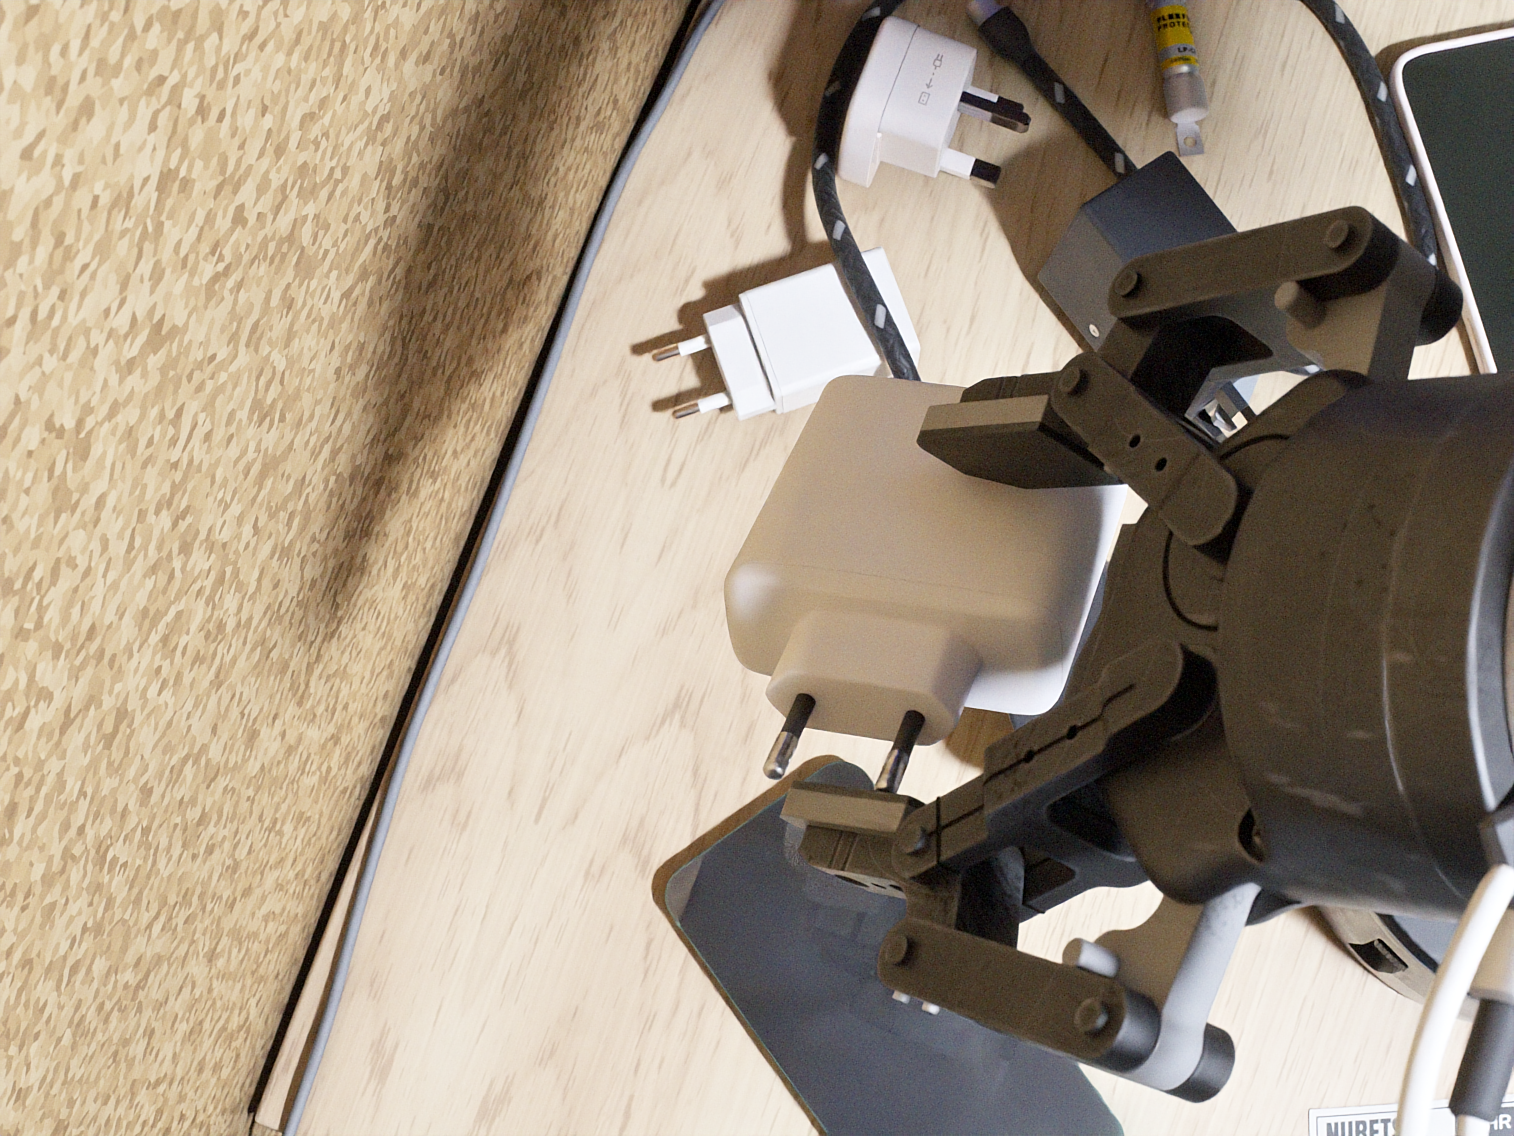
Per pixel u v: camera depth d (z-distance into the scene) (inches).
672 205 28.88
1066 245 27.22
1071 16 29.31
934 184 28.89
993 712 27.61
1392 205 28.77
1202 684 13.00
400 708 28.01
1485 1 29.31
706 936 26.83
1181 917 12.91
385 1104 26.80
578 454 28.28
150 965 21.11
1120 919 27.11
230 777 21.74
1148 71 29.15
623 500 28.17
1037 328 28.51
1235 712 11.78
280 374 19.06
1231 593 11.83
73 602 16.18
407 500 24.80
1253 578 11.71
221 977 23.86
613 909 27.22
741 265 28.72
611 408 28.39
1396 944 24.57
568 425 28.36
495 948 27.15
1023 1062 26.45
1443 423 11.28
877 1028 26.57
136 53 13.87
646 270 28.72
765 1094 26.78
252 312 17.82
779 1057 26.52
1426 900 11.53
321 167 18.17
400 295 21.73
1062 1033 12.82
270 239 17.62
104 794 18.25
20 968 17.52
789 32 29.31
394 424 23.19
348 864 28.12
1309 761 11.43
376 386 22.05
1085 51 29.21
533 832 27.41
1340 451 11.69
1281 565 11.57
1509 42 28.78
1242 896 12.96
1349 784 11.25
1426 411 11.50
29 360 13.99
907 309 28.58
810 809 15.77
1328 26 29.11
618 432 28.33
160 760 19.42
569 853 27.36
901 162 27.95
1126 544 14.38
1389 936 24.58
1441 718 10.61
